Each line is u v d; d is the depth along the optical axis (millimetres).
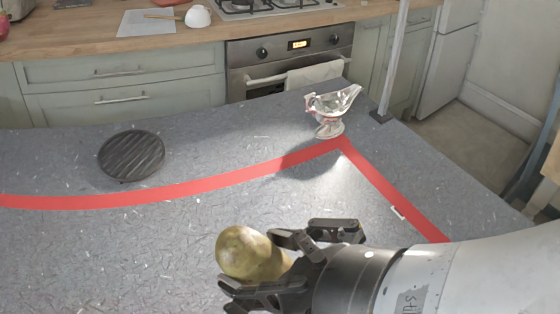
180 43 903
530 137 1217
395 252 120
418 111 1691
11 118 746
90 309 221
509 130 1408
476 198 422
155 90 949
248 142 688
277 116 796
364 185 536
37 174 469
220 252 194
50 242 319
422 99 1662
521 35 1398
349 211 473
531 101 1275
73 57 805
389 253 121
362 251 135
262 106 843
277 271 199
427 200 461
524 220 300
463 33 1632
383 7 1244
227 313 133
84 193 464
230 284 171
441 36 1522
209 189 535
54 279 247
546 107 1143
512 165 1108
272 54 1053
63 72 807
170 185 534
